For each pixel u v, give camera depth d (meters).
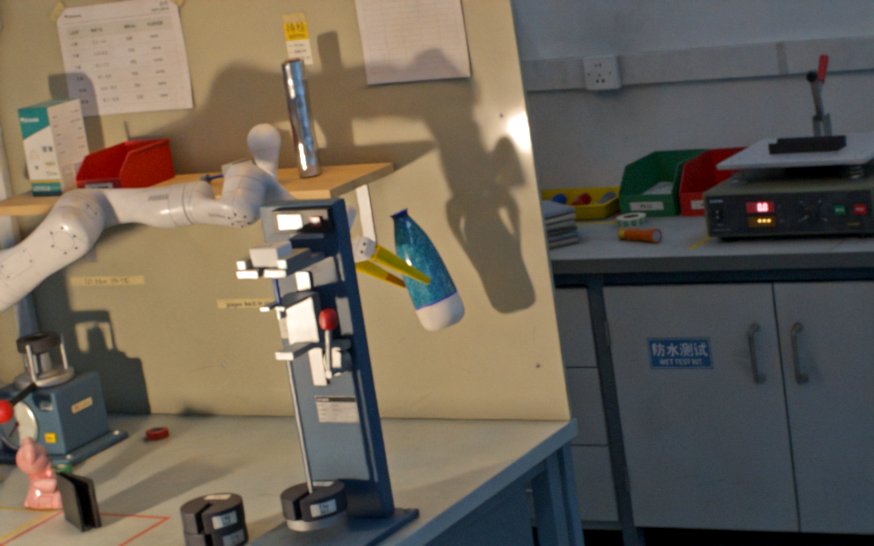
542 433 3.773
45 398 4.032
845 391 4.872
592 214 5.480
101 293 4.289
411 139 3.835
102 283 4.281
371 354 3.998
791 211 4.883
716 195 4.967
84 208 3.636
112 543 3.536
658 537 5.523
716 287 4.969
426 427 3.919
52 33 4.183
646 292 5.064
